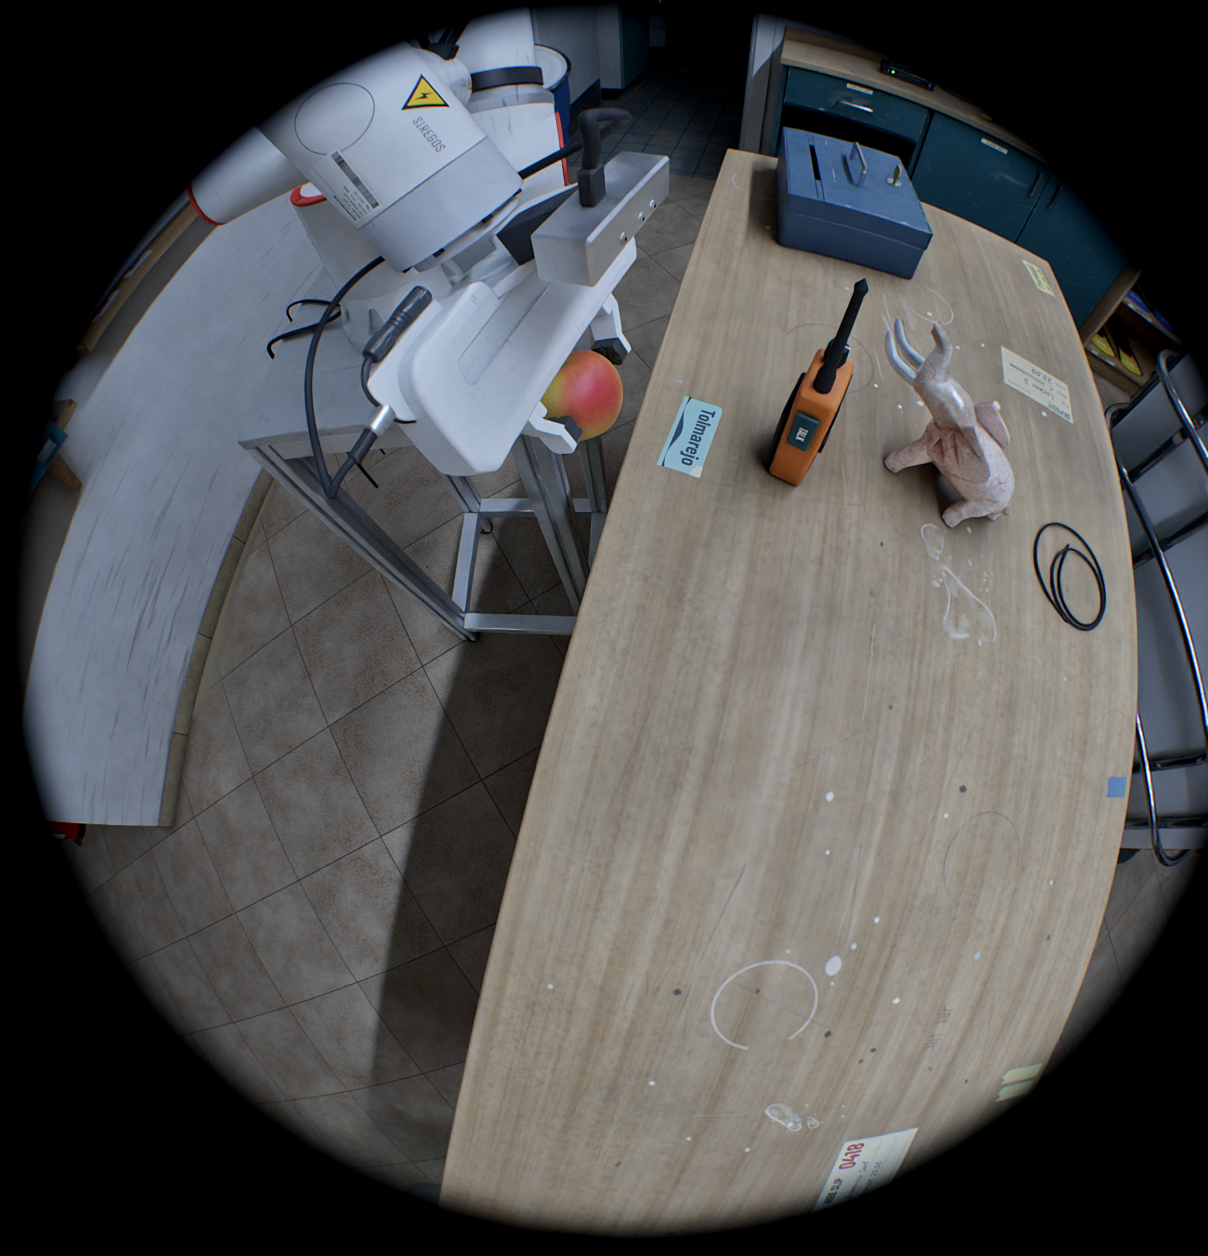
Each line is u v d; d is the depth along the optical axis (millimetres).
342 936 1186
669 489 486
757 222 602
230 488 1367
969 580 459
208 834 1251
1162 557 643
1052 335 561
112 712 991
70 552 780
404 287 447
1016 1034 329
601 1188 304
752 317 545
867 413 509
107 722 970
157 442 1004
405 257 202
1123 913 1092
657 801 416
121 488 917
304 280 1339
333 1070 1048
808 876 396
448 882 1237
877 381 521
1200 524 530
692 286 560
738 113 2260
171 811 1243
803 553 468
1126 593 452
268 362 1347
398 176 161
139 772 1105
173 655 1245
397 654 1397
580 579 916
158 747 1196
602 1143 325
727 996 370
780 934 383
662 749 427
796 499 482
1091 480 492
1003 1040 329
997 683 432
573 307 276
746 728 430
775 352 530
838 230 532
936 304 562
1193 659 592
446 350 219
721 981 374
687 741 429
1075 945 351
